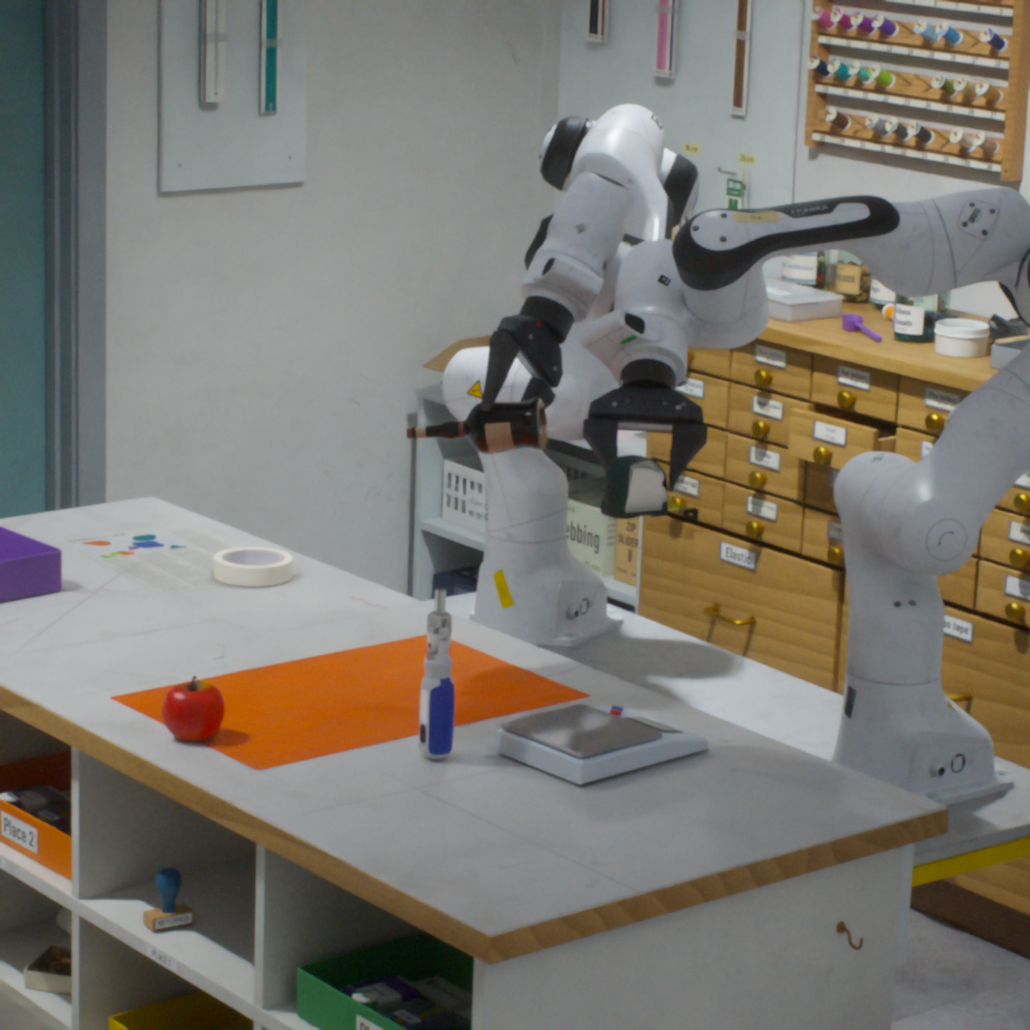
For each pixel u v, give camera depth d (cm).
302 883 316.0
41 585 381.7
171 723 327.6
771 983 310.5
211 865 354.9
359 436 627.6
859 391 517.9
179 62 577.5
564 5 625.6
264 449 612.8
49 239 577.4
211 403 602.0
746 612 547.7
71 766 377.8
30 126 571.4
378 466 632.6
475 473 621.1
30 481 588.6
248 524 614.4
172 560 400.0
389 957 321.5
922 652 347.1
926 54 547.0
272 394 611.1
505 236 640.8
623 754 322.1
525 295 361.6
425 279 629.6
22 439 585.4
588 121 403.5
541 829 306.6
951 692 510.3
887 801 318.3
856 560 350.2
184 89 579.6
